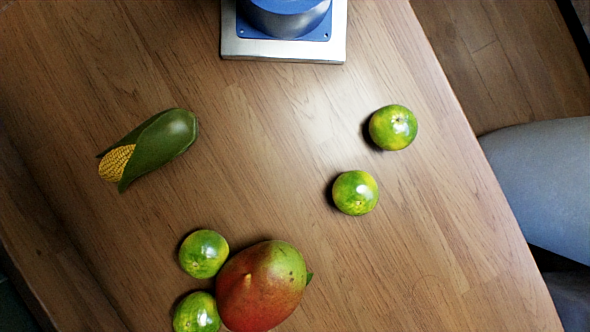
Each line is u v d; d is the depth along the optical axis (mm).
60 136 378
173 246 397
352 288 420
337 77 403
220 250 356
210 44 387
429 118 417
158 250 396
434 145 419
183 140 344
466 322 438
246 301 300
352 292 421
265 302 298
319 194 410
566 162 782
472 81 1353
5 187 329
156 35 381
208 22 386
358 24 402
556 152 827
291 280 305
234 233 403
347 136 409
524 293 443
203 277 354
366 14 402
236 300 303
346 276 419
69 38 373
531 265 442
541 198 843
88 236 387
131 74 381
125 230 391
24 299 298
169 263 398
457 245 430
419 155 418
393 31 406
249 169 400
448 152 422
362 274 421
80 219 385
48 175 379
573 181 747
